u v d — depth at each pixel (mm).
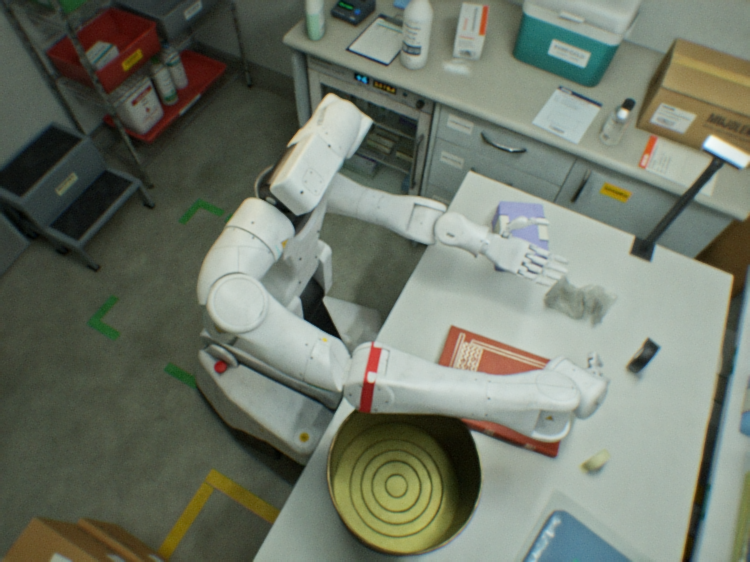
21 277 2252
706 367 1223
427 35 1554
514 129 1545
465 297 1310
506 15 1809
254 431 1686
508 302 1305
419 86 1612
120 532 1673
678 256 1384
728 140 1425
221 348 1599
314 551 1015
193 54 2732
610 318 1286
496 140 1639
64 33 2156
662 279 1346
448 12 1812
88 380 2022
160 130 2451
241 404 1607
